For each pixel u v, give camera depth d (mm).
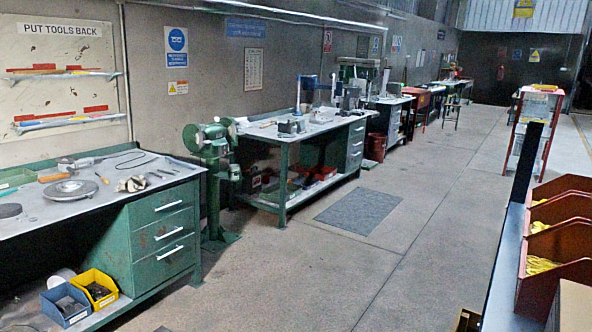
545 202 855
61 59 2368
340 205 4285
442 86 9914
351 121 4612
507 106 12893
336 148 4725
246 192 3971
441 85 9921
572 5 11802
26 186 2117
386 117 6099
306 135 3630
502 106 12972
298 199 3924
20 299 2251
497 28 12979
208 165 3174
